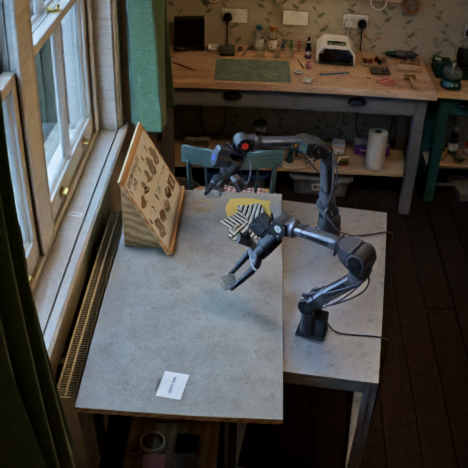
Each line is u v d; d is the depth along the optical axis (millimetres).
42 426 1514
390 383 3253
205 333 2399
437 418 3082
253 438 2990
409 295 3756
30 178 2299
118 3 3004
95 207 2767
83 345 2419
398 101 3953
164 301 2521
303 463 2887
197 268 2673
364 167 4396
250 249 2437
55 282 2403
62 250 2545
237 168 2614
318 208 3078
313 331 2442
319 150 2649
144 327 2413
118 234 2931
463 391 3211
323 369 2330
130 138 3643
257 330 2416
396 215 4350
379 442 2977
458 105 4104
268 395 2185
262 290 2582
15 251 1307
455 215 4367
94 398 2152
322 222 2869
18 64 2076
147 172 2801
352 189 4570
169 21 4318
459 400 3167
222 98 3992
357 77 4002
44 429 1520
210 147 4542
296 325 2497
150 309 2486
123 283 2592
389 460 2898
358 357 2376
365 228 2969
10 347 1383
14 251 1308
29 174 2293
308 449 2947
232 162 2593
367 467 2870
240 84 3893
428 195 4455
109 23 2984
